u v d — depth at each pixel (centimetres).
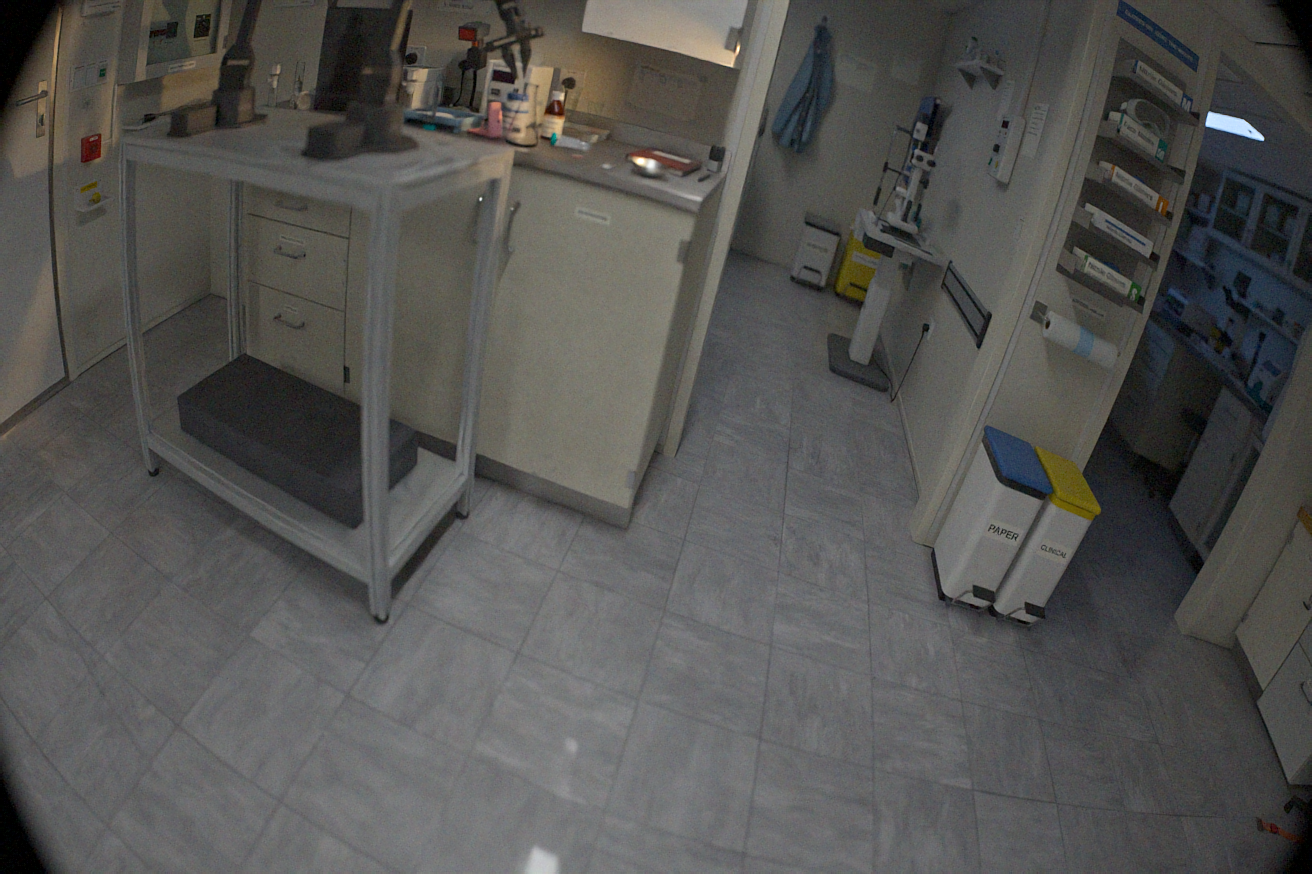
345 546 142.5
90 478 144.0
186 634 122.0
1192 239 370.2
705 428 261.2
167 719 103.3
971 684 177.9
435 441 201.2
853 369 344.4
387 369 118.7
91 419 162.9
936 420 265.1
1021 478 180.8
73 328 168.8
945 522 220.1
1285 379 235.8
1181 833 134.0
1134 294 166.5
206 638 123.8
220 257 243.4
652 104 188.8
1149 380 358.0
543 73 178.2
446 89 195.2
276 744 111.4
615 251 158.3
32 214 131.4
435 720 130.7
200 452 150.0
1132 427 370.5
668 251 155.8
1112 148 160.3
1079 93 155.7
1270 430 194.4
